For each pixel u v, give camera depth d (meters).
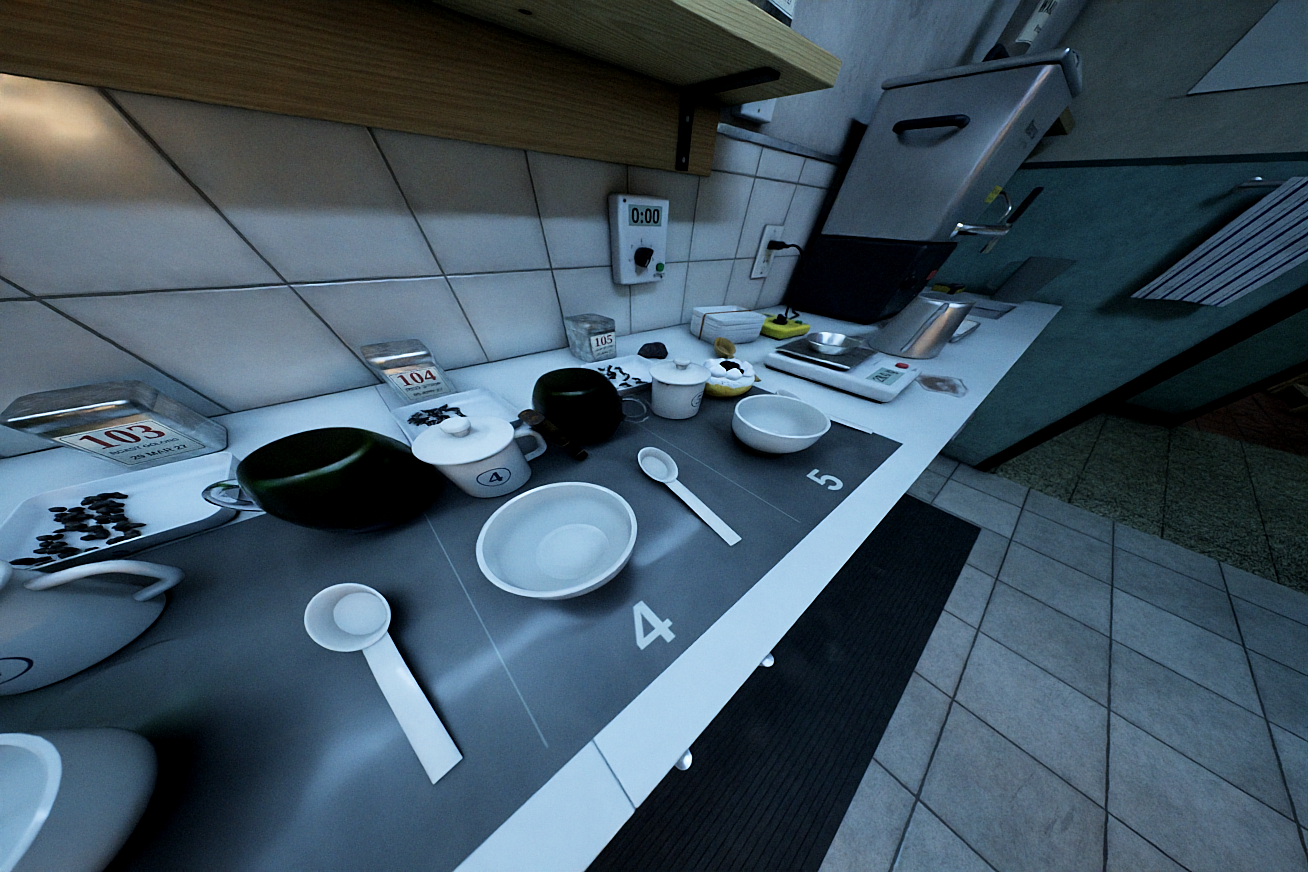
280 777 0.131
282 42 0.216
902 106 0.518
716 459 0.313
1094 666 0.863
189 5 0.192
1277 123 0.709
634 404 0.396
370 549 0.217
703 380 0.322
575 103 0.329
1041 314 0.940
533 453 0.281
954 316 0.514
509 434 0.231
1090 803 0.655
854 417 0.393
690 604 0.196
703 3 0.237
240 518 0.233
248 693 0.152
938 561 1.110
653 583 0.206
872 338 0.669
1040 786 0.672
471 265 0.379
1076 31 0.801
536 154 0.343
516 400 0.392
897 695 0.789
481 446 0.216
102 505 0.226
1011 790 0.665
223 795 0.126
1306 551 1.221
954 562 1.110
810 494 0.279
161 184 0.229
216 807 0.123
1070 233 0.980
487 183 0.335
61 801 0.095
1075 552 1.171
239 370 0.322
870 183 0.598
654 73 0.342
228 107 0.224
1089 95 0.837
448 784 0.131
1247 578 1.111
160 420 0.254
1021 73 0.430
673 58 0.307
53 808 0.093
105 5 0.179
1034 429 1.316
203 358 0.301
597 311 0.534
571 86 0.318
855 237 0.669
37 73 0.181
